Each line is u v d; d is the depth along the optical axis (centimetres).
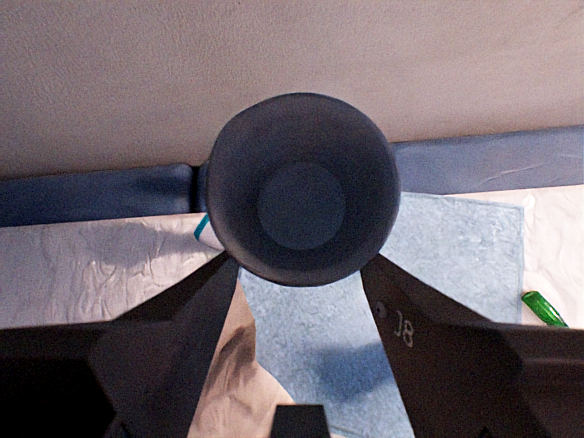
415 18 26.7
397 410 33.1
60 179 50.2
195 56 30.1
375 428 32.8
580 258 35.4
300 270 10.6
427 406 7.3
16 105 36.6
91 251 44.9
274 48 29.5
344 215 18.2
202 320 8.8
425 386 7.4
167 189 46.5
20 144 45.9
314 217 18.8
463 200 39.2
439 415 6.8
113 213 46.5
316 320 37.2
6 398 5.1
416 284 8.6
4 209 49.7
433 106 40.1
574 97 39.2
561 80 35.8
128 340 5.6
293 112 10.6
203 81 33.7
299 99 9.9
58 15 25.2
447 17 26.7
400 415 32.9
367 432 32.8
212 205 9.8
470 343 5.6
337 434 33.1
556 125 46.2
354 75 33.6
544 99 39.4
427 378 7.2
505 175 39.7
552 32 28.8
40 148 47.3
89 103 36.8
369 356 35.1
